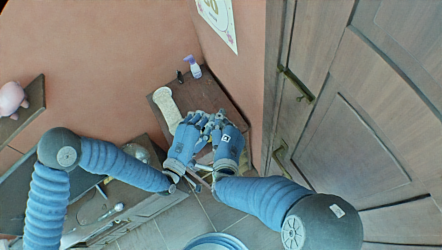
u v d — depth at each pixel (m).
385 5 0.194
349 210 0.249
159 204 1.506
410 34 0.188
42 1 0.500
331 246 0.224
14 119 0.618
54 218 0.398
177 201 1.680
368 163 0.393
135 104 1.203
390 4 0.188
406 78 0.227
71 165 0.423
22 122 0.616
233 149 0.759
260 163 1.467
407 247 0.385
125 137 1.380
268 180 0.385
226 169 0.682
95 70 0.874
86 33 0.714
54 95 0.822
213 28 0.757
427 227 0.297
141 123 1.367
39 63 0.664
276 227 0.313
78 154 0.437
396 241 0.430
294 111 0.566
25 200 0.908
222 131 0.784
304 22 0.333
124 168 0.573
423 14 0.160
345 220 0.235
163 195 0.764
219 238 1.501
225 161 0.694
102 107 1.068
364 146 0.379
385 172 0.357
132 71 1.011
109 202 1.265
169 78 1.199
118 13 0.734
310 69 0.398
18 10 0.456
